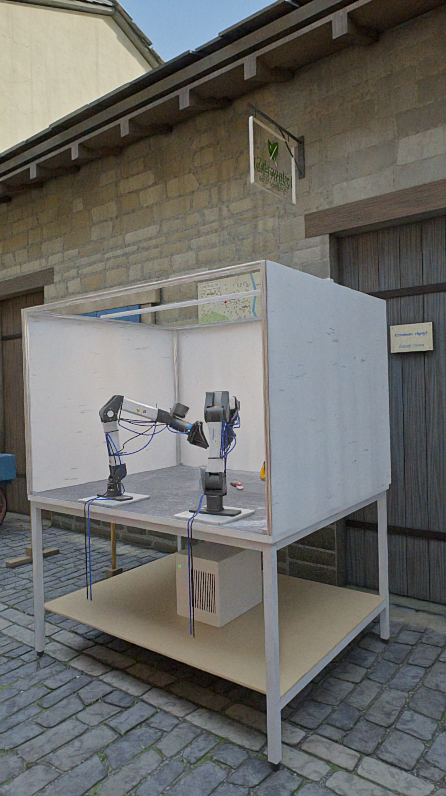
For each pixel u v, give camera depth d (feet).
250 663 6.437
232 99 11.866
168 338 10.980
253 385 9.985
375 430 7.966
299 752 5.937
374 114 9.893
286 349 5.832
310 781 5.509
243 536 5.792
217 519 6.186
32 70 24.729
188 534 6.146
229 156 11.955
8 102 23.726
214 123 12.181
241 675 6.171
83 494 8.162
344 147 10.269
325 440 6.593
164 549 13.485
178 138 12.865
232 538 5.925
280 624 7.483
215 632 7.288
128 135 12.027
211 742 6.143
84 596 8.714
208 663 6.463
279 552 11.391
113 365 9.782
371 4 8.484
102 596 8.693
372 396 7.885
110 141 12.856
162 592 8.798
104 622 7.702
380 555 8.398
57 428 8.781
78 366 9.125
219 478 6.497
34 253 16.624
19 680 7.607
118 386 9.869
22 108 24.282
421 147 9.387
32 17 24.772
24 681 7.568
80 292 15.302
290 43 9.389
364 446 7.599
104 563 12.737
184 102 10.815
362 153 10.054
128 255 14.042
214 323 10.421
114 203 14.325
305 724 6.417
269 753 5.694
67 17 26.361
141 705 6.902
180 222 12.894
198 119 12.465
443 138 9.158
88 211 14.997
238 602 7.788
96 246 14.808
